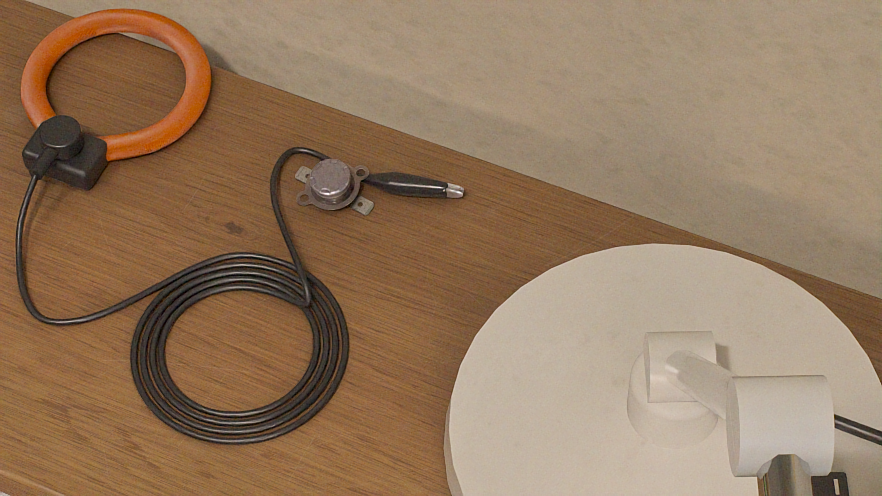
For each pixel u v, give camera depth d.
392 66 0.877
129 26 0.874
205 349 0.794
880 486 0.741
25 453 0.770
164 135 0.840
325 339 0.793
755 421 0.501
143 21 0.873
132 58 0.874
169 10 0.914
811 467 0.505
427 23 0.845
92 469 0.766
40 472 0.766
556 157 0.879
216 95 0.862
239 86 0.865
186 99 0.849
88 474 0.765
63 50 0.869
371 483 0.762
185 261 0.817
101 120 0.856
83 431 0.775
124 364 0.791
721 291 0.784
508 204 0.830
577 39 0.813
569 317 0.777
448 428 0.758
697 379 0.626
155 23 0.872
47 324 0.801
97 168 0.833
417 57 0.865
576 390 0.756
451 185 0.826
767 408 0.502
